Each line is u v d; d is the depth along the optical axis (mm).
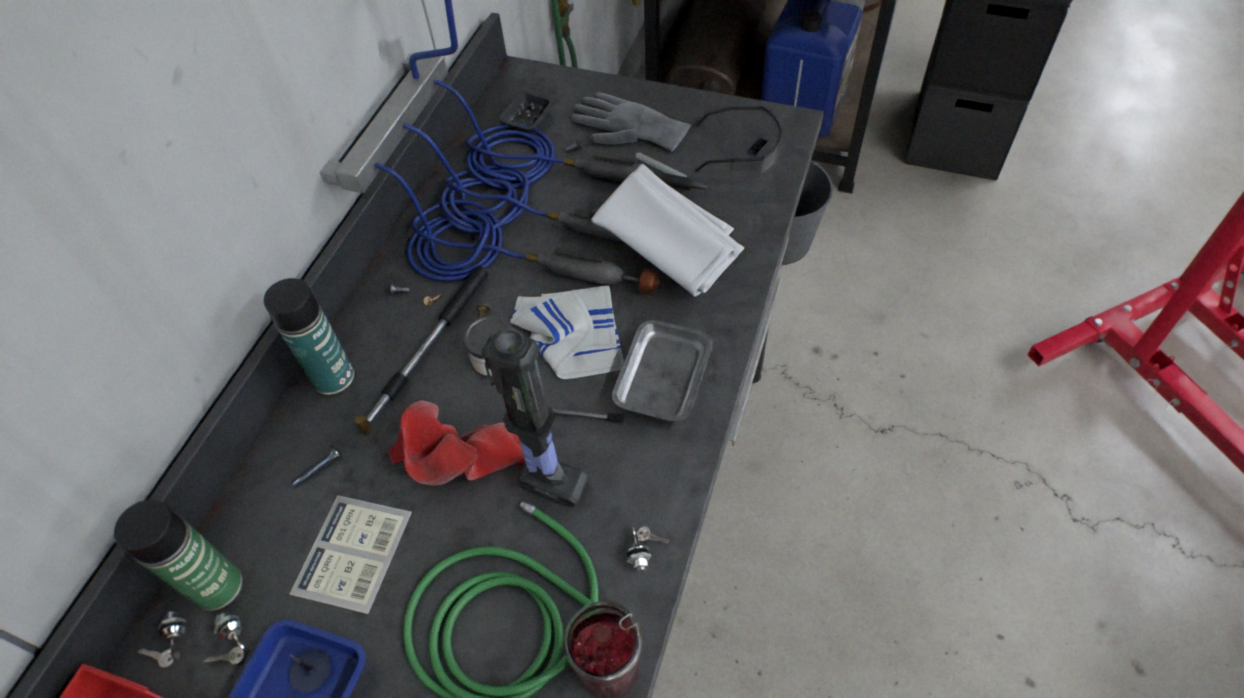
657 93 1747
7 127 856
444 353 1385
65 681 1048
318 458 1280
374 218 1479
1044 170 2855
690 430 1288
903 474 2225
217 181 1153
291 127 1273
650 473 1248
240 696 1066
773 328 2512
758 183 1588
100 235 993
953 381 2386
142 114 1009
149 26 990
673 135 1649
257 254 1267
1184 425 2282
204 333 1198
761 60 3019
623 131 1651
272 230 1287
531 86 1773
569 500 1203
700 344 1363
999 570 2069
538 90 1765
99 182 974
